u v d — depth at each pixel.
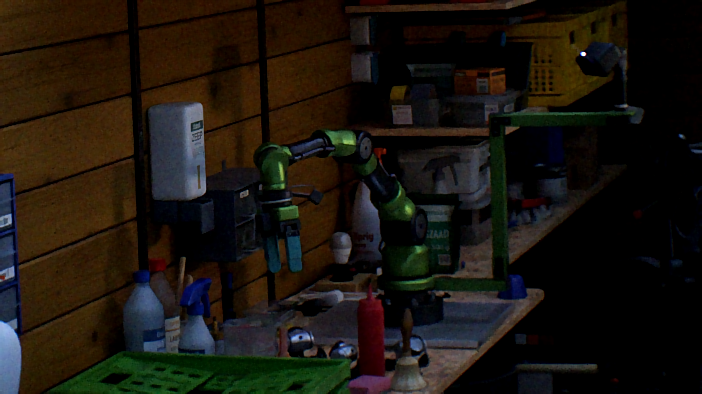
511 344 6.194
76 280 4.086
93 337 4.153
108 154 4.239
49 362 3.965
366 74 5.745
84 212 4.127
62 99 4.043
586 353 4.836
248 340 4.348
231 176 4.725
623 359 4.819
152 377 4.051
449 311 4.807
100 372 4.055
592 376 6.259
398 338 4.544
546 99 5.937
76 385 3.950
